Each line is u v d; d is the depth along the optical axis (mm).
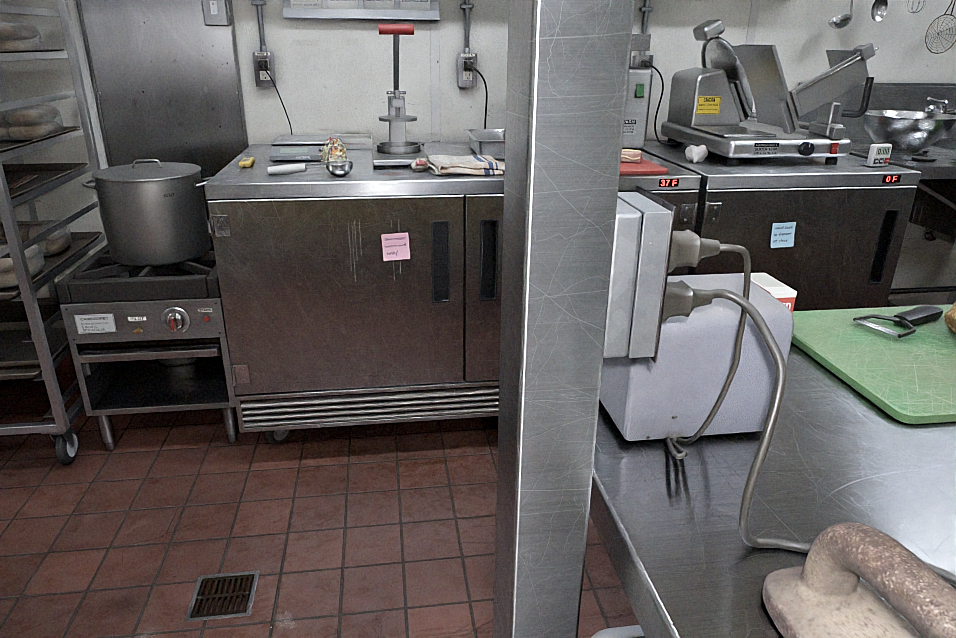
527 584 535
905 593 361
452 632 1540
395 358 2050
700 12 2520
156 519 1893
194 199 2115
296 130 2479
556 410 477
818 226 2080
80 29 2260
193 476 2081
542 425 480
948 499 568
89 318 1999
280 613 1586
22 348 2154
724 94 2316
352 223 1874
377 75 2446
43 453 2188
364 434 2313
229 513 1920
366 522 1890
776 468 608
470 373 2105
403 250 1920
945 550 510
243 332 1950
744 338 611
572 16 378
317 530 1857
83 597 1625
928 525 537
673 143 2546
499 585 598
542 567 531
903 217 2110
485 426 2369
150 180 1988
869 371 761
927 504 562
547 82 390
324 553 1774
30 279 1877
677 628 440
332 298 1949
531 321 447
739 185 1992
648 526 533
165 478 2070
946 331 870
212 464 2141
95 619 1563
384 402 2109
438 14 2364
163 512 1921
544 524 515
